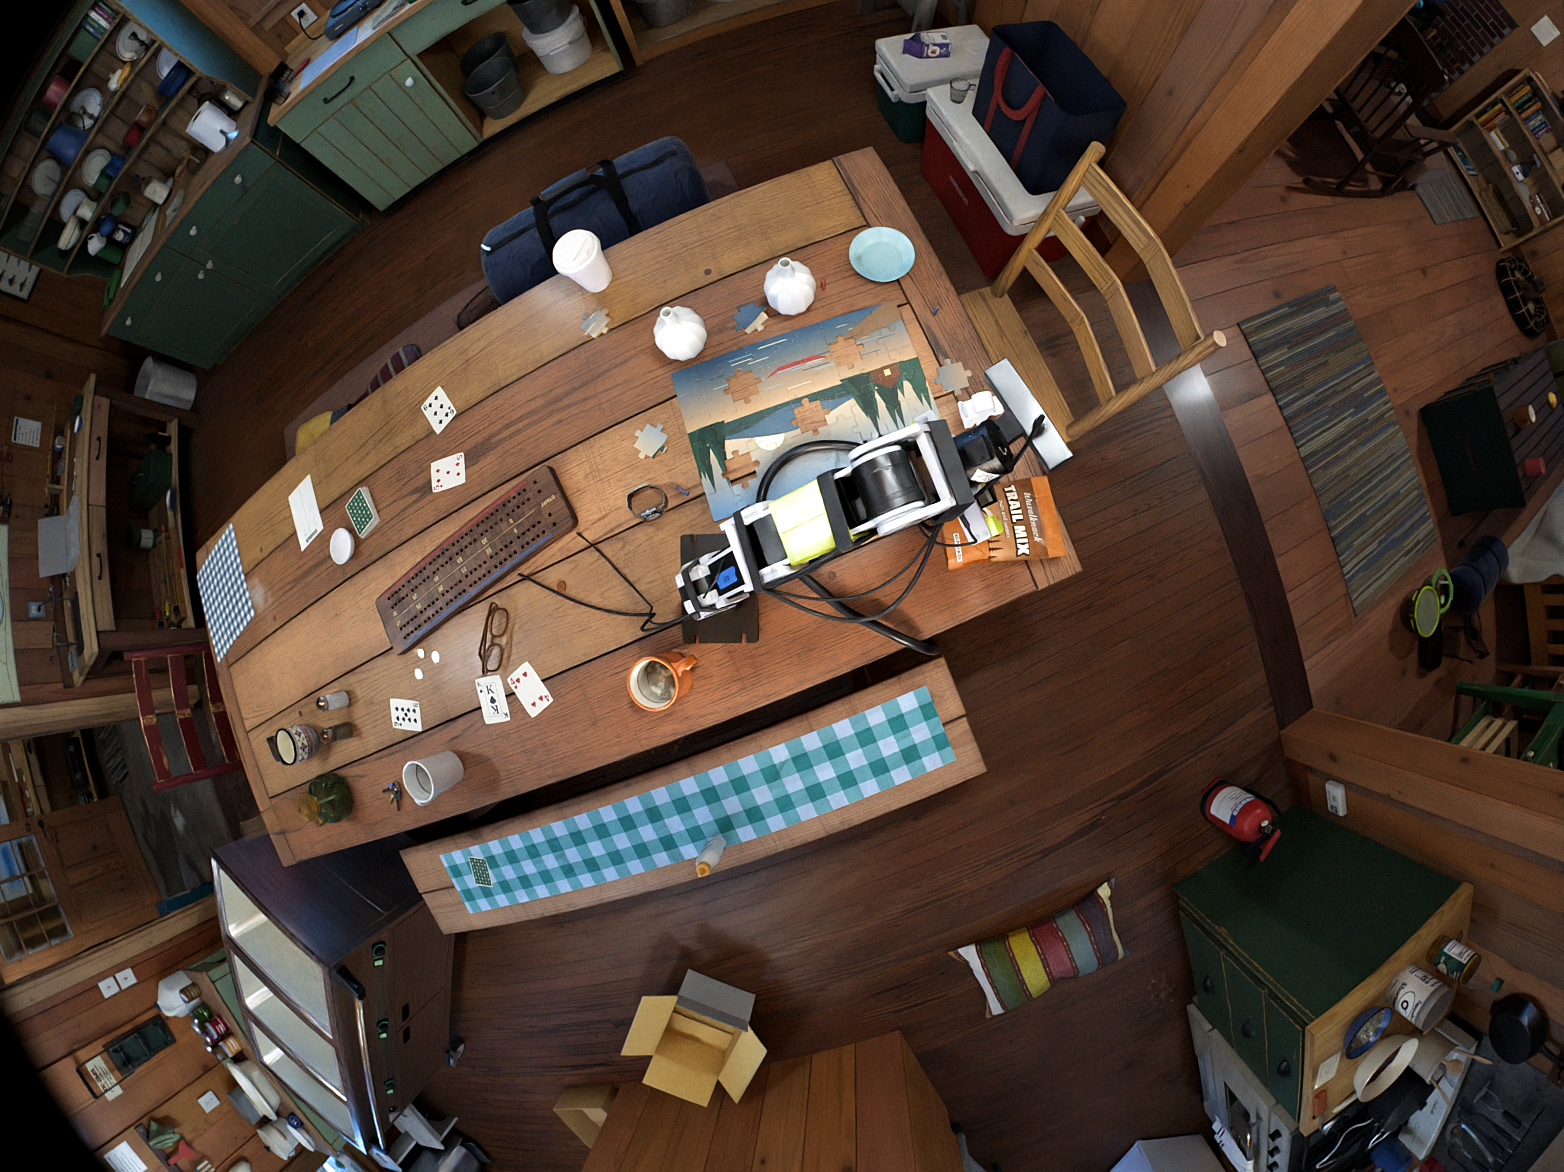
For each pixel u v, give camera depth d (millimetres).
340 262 1783
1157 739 1712
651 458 979
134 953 661
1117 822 1702
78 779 1379
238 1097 680
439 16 1034
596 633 969
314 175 1361
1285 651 1719
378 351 1306
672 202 1118
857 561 973
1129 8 955
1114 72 1172
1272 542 1734
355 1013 871
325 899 1044
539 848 1258
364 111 1198
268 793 954
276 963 903
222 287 1383
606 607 971
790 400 981
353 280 1778
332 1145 869
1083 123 1068
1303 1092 803
